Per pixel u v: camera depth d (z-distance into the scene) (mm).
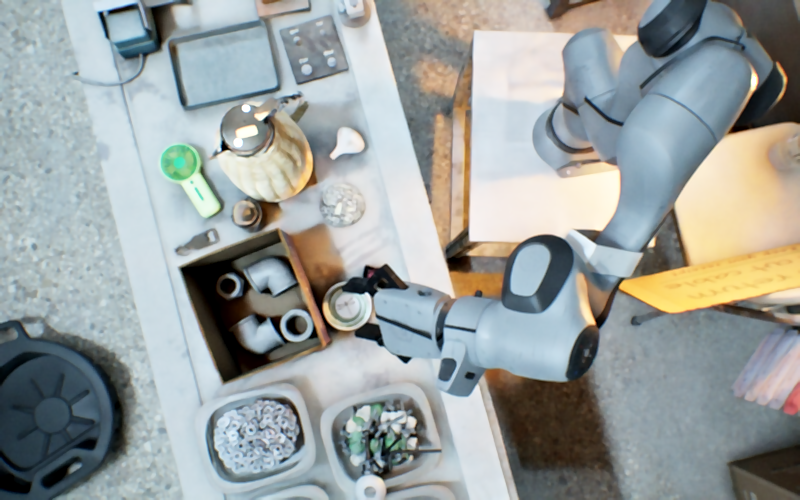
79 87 2375
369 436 1473
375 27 1589
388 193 1562
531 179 1711
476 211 1702
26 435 2286
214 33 1573
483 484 1521
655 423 2341
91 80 1564
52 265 2329
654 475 2328
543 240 956
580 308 920
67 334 2314
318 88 1582
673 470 2331
